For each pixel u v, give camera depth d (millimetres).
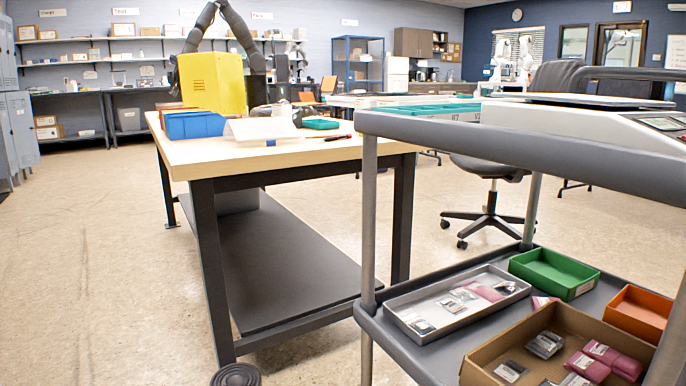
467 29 8983
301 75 7207
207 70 1604
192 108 1387
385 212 2635
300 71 7175
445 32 8438
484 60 8721
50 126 4853
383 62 7337
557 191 3129
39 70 4958
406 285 745
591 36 6473
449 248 2065
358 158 978
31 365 1114
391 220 2483
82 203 2833
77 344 1249
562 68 1847
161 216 2560
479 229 2098
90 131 5196
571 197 2963
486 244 2113
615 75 664
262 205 2132
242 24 1955
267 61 6789
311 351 1273
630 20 5812
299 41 6815
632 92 3065
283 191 3146
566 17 6811
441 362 558
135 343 1281
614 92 3208
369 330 631
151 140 6033
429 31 8138
